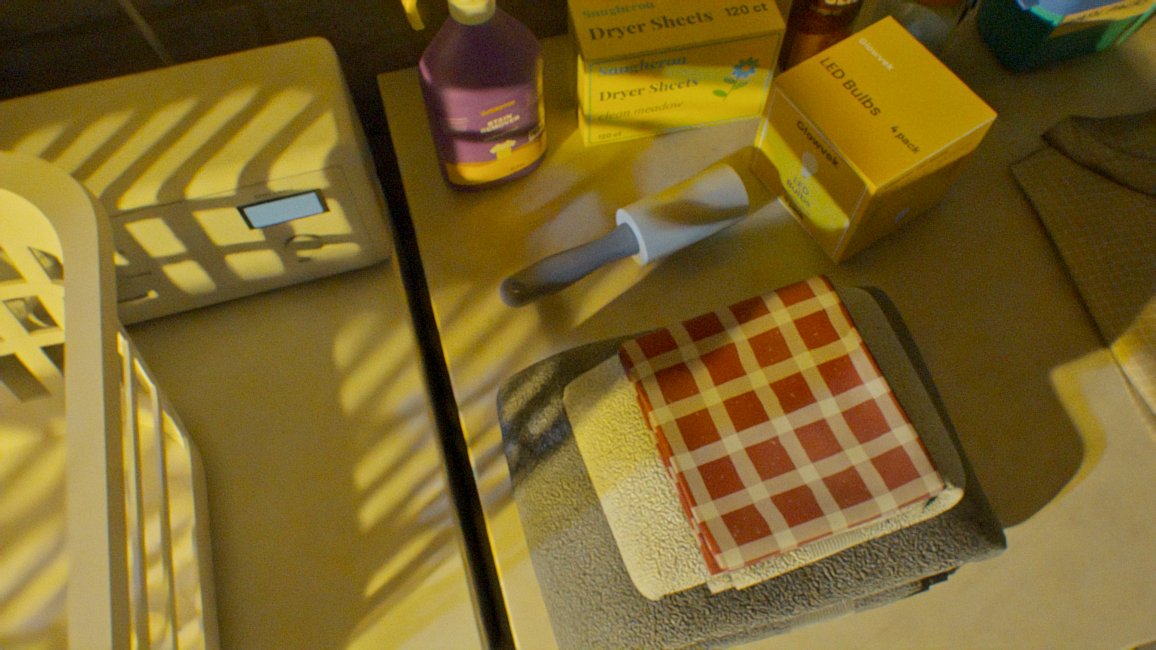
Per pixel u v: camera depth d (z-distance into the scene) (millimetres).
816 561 588
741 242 766
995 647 618
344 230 685
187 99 629
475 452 680
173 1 733
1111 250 745
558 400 631
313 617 622
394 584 632
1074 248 746
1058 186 782
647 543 546
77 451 404
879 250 763
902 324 699
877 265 756
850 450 543
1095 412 697
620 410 579
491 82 672
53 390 637
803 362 569
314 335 720
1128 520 659
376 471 669
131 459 493
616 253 724
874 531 566
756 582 556
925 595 634
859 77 698
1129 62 859
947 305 739
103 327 435
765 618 569
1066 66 856
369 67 857
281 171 611
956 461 568
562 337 724
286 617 622
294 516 653
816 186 718
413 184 791
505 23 656
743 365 568
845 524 520
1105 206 768
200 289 698
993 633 623
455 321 730
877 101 687
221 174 603
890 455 541
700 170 800
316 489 663
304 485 664
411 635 616
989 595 634
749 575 553
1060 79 849
